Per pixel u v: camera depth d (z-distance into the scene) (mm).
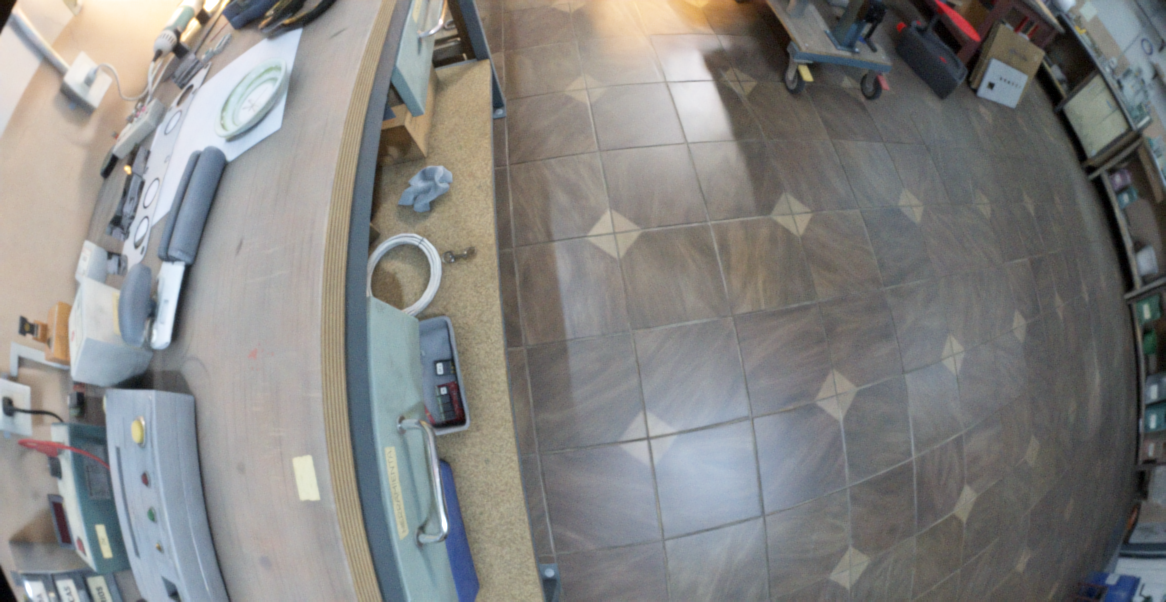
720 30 1364
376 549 234
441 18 460
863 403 993
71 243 223
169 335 194
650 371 1038
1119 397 838
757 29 1373
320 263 222
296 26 289
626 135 1221
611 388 1030
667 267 1108
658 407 1014
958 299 1061
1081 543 644
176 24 268
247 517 178
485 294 849
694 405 1013
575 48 1335
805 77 1136
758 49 1337
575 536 933
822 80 1300
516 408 1021
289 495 184
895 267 1096
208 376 203
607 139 1218
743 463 969
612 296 1090
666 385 1028
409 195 885
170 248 198
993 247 1111
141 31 273
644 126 1230
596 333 1066
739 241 1124
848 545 885
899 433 962
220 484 183
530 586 691
